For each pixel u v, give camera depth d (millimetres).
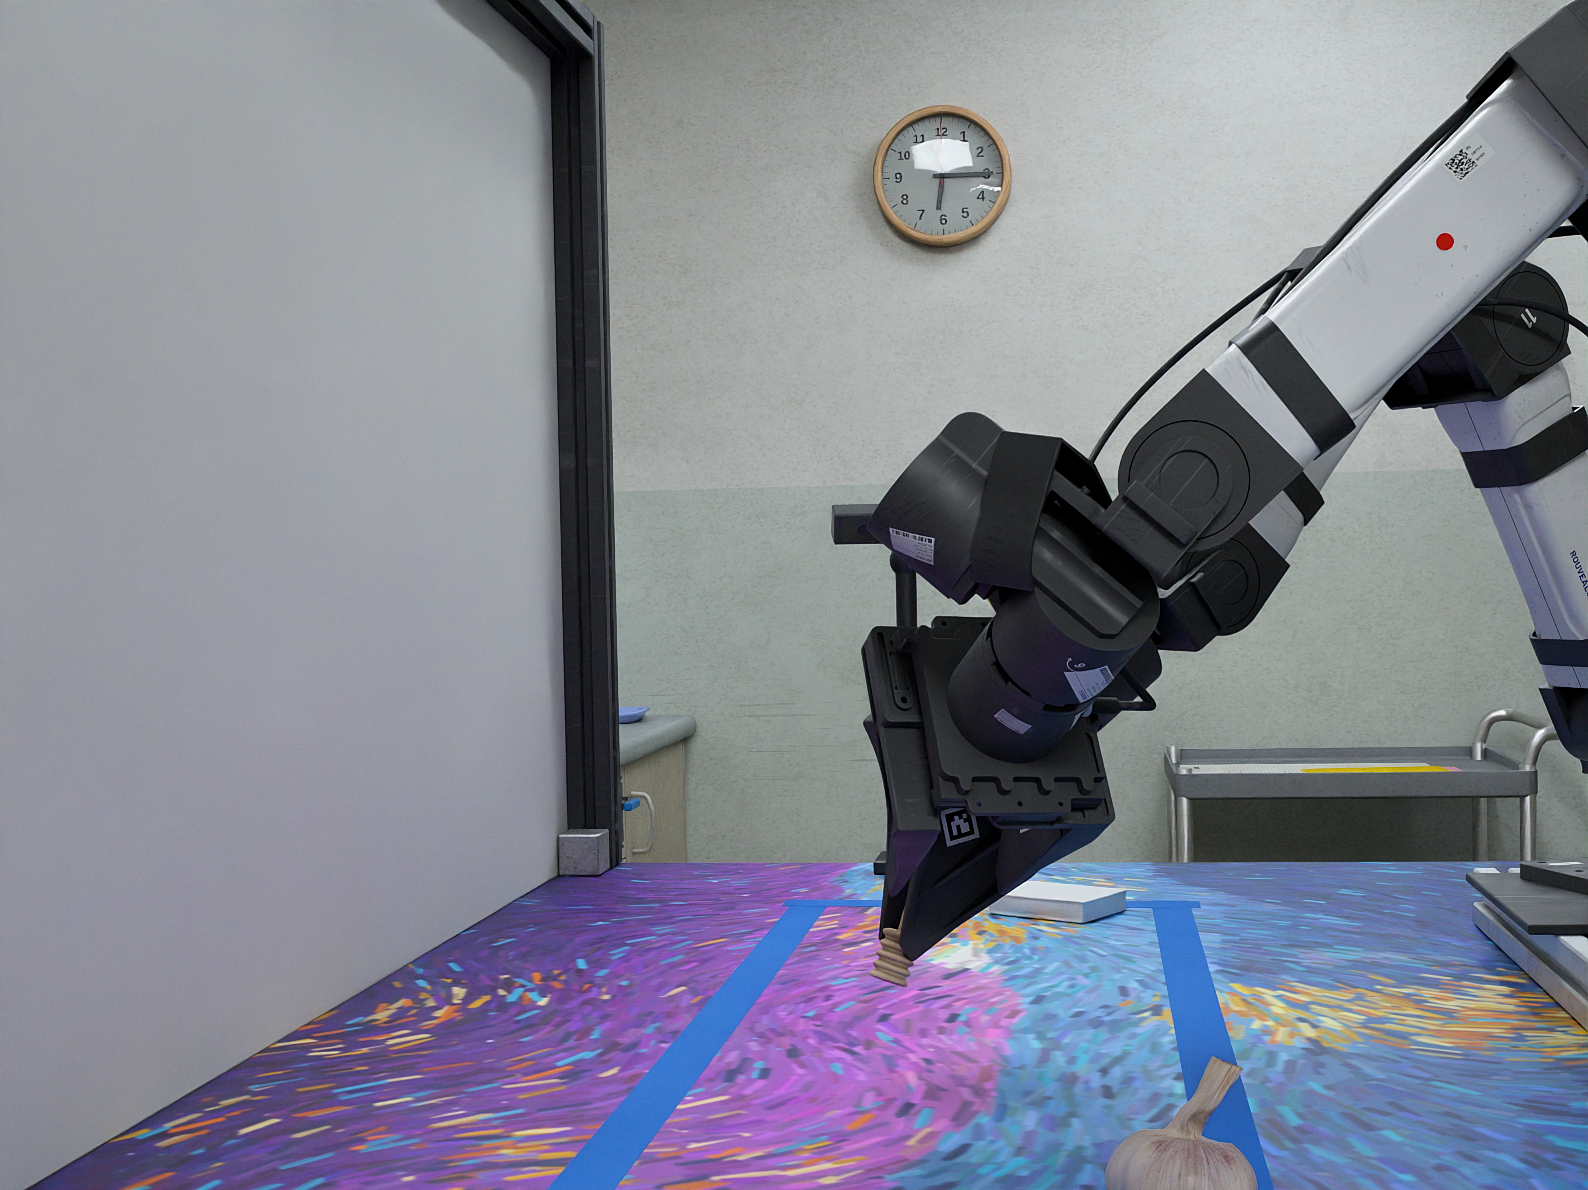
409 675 1363
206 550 1051
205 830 1043
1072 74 3609
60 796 895
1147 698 925
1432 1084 983
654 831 3282
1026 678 843
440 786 1423
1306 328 799
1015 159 3627
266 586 1127
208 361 1057
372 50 1311
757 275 3700
